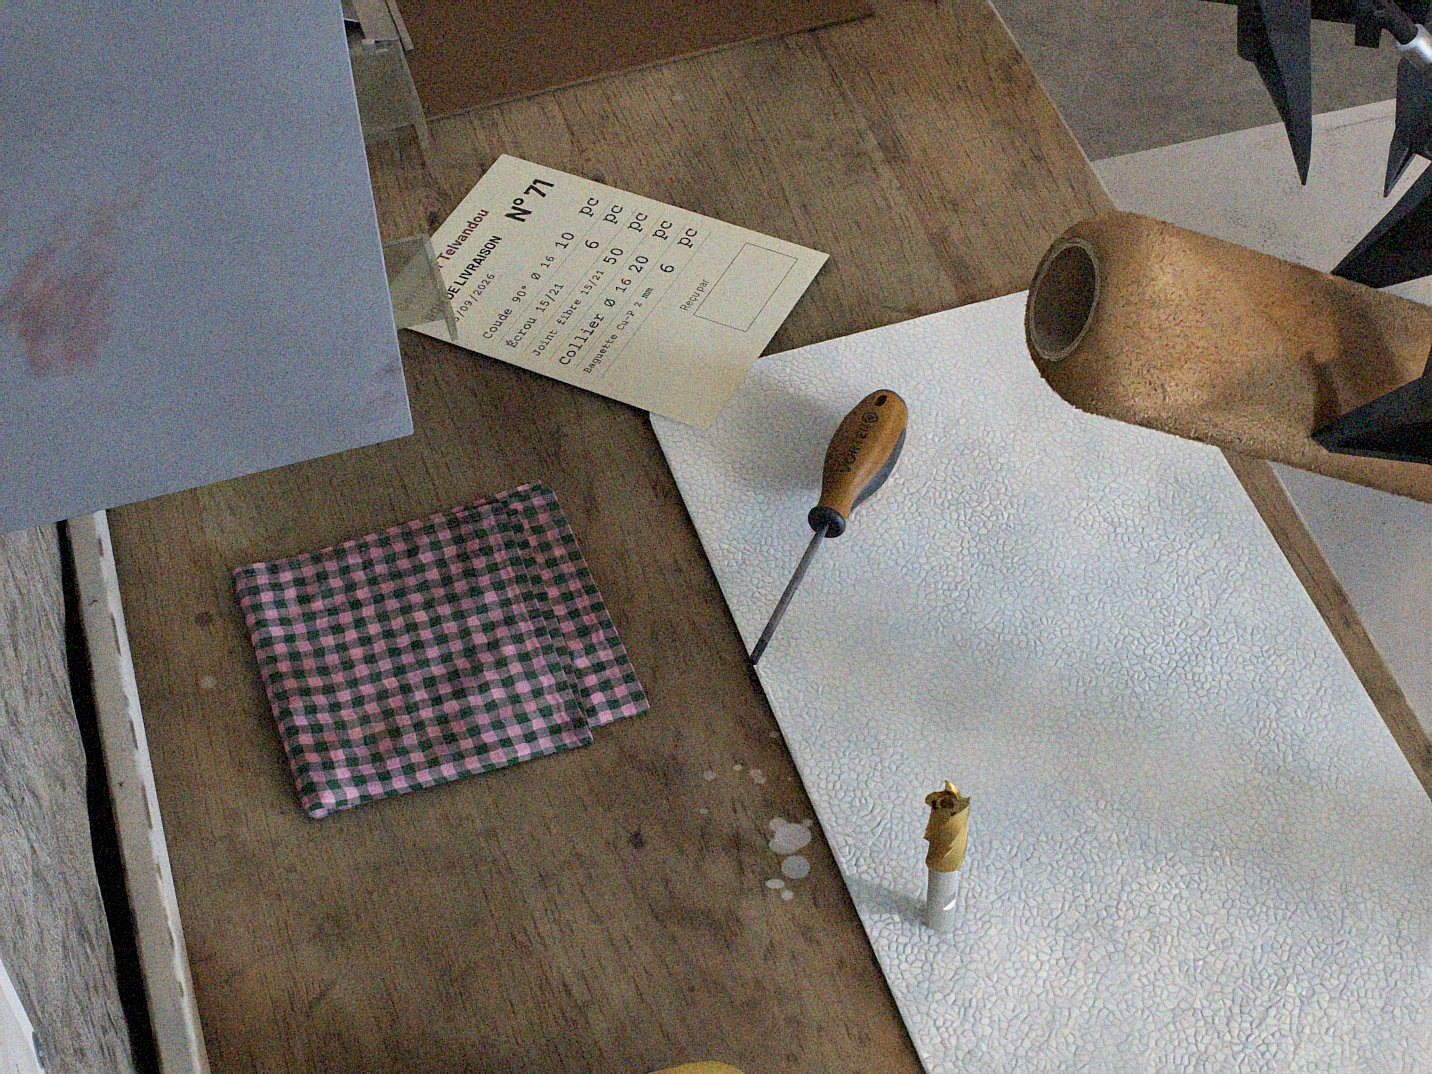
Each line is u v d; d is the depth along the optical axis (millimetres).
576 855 1154
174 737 1206
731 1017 1095
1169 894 1124
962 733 1187
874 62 1517
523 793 1177
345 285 828
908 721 1192
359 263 823
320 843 1163
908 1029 1085
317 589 1257
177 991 1055
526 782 1181
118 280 798
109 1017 1015
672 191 1447
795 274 1394
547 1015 1099
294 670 1220
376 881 1148
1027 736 1184
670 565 1265
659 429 1321
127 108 751
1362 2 976
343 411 869
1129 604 1233
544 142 1480
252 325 829
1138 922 1115
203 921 1137
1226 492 1278
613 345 1363
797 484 1292
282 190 792
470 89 1509
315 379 854
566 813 1169
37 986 850
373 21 1549
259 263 810
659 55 1524
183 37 739
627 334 1368
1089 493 1281
